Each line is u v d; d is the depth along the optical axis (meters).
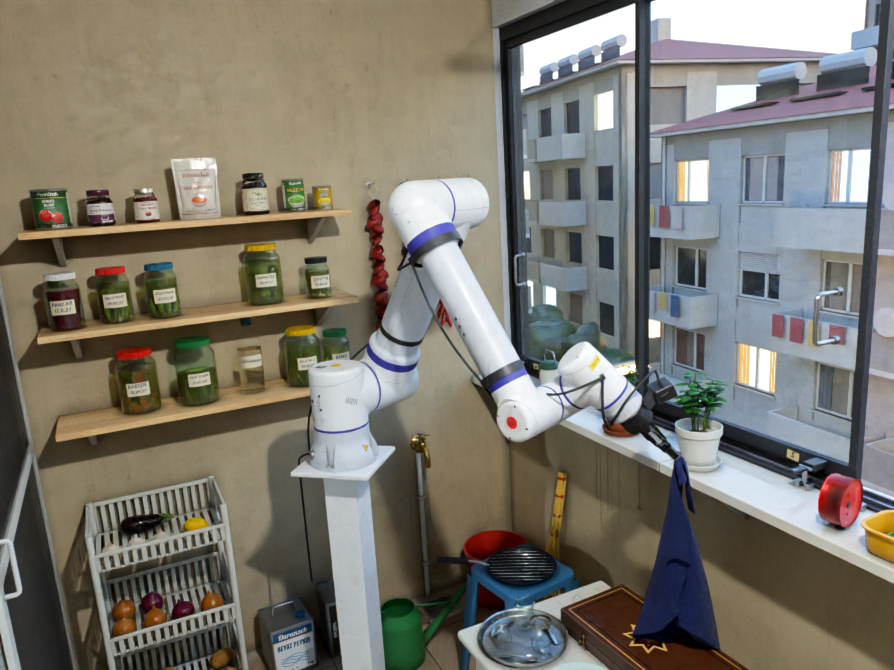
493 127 2.829
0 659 1.500
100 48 2.193
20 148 2.146
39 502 2.229
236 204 2.449
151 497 2.472
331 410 1.972
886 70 1.526
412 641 2.568
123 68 2.229
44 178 2.187
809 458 1.840
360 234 2.663
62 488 2.360
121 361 2.373
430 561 3.051
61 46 2.148
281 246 2.541
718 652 1.794
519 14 2.578
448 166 2.772
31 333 2.243
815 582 1.782
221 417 2.552
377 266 2.644
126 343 2.370
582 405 1.681
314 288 2.454
